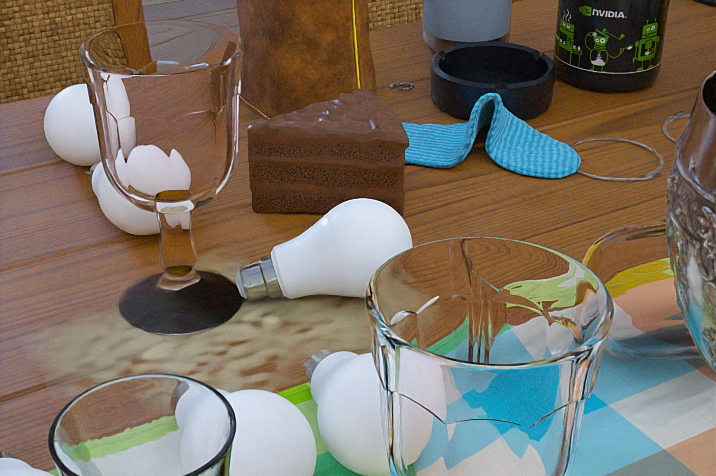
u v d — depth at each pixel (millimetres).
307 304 733
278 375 670
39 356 684
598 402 648
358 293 719
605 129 963
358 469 573
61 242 798
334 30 903
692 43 1137
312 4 898
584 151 927
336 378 577
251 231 813
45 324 713
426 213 837
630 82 1019
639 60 1012
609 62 1009
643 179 884
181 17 3473
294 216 832
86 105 864
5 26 1294
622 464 603
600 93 1028
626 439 621
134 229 786
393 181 815
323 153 808
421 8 1529
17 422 632
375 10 1496
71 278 758
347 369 576
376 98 847
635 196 862
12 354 686
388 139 798
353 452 565
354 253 703
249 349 691
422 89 1034
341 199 824
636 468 601
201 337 704
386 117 820
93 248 792
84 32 1340
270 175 820
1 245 794
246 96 993
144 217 777
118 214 778
